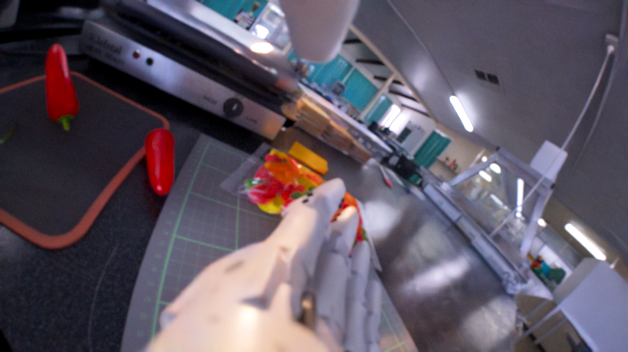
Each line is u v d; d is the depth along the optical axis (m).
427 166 5.511
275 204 0.186
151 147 0.130
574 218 2.230
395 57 3.630
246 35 0.354
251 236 0.161
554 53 0.854
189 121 0.239
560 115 1.248
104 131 0.118
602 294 0.751
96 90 0.136
